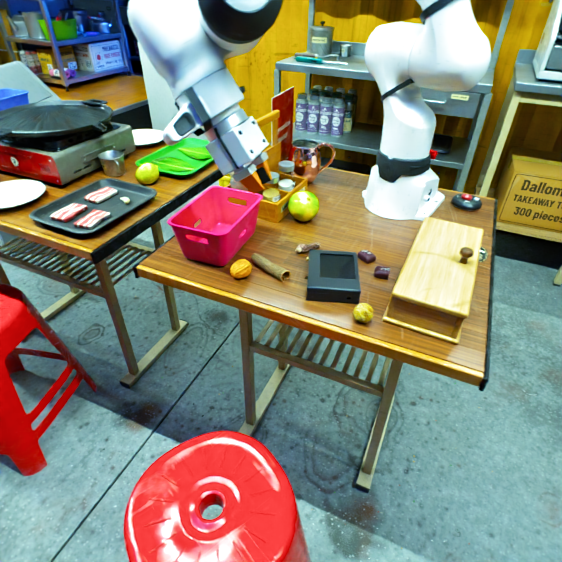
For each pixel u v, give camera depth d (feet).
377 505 3.743
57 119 3.439
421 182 3.007
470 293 2.091
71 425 4.313
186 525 2.205
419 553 3.439
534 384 4.918
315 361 5.121
